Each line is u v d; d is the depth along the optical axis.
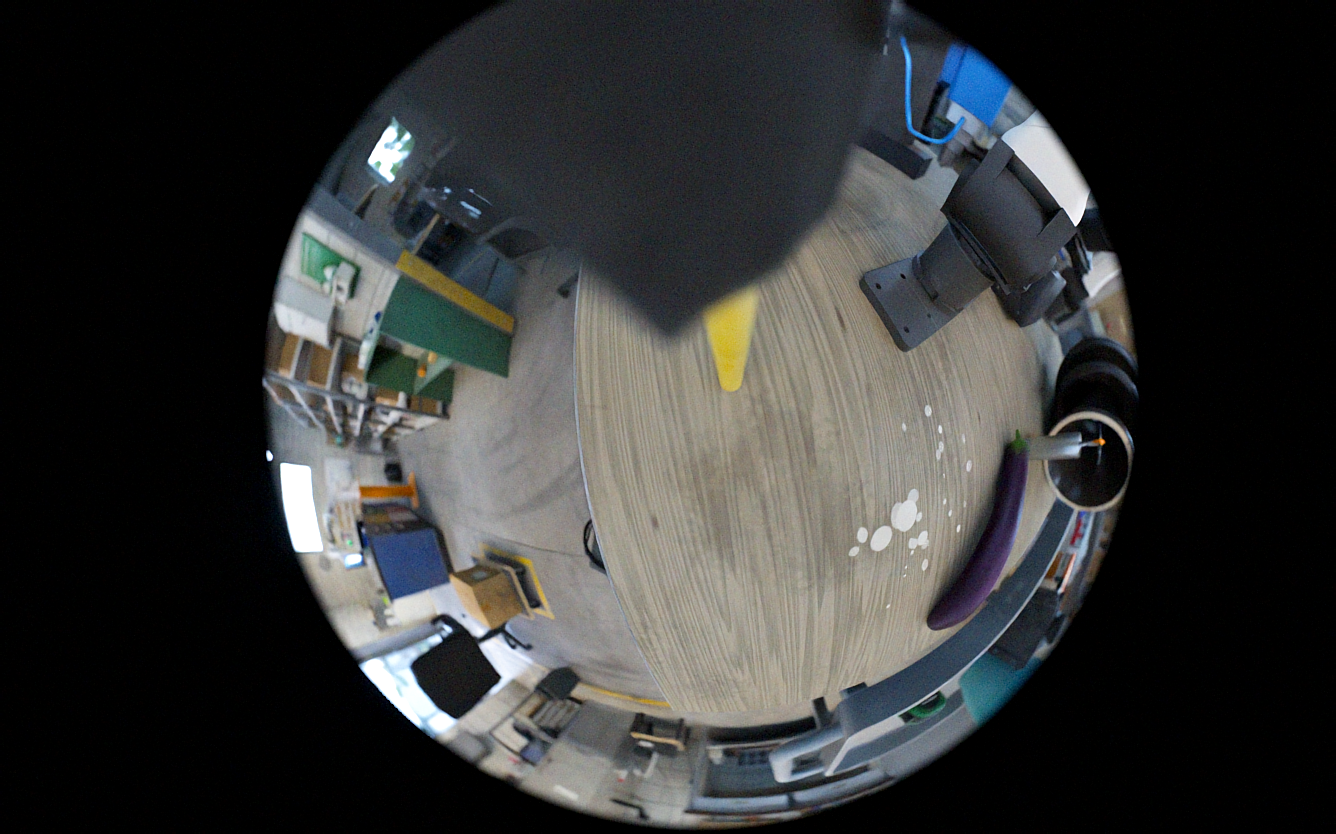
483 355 0.949
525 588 0.861
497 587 0.650
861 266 0.149
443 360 0.767
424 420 1.142
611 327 0.165
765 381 0.142
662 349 0.155
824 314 0.146
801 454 0.131
